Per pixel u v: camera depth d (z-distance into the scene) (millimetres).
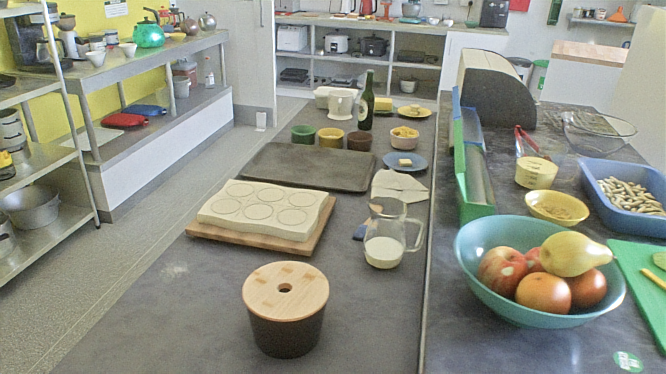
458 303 693
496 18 4218
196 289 844
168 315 780
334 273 903
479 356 600
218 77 4011
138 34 2821
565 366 587
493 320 662
